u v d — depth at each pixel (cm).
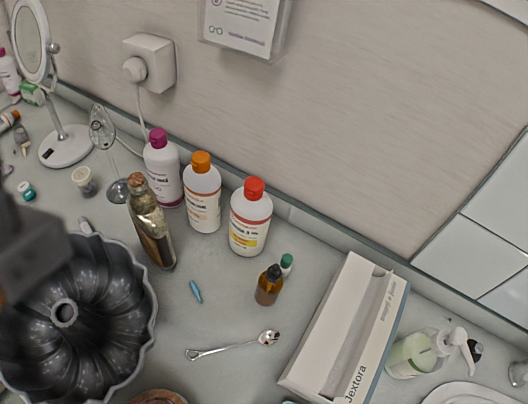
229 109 49.4
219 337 44.5
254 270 52.3
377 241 50.7
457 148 32.2
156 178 51.7
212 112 52.0
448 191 36.6
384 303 42.3
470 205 34.7
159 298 47.3
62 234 12.4
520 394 38.5
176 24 42.7
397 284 44.4
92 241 42.9
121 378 37.0
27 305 40.3
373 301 43.1
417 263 47.0
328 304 41.8
